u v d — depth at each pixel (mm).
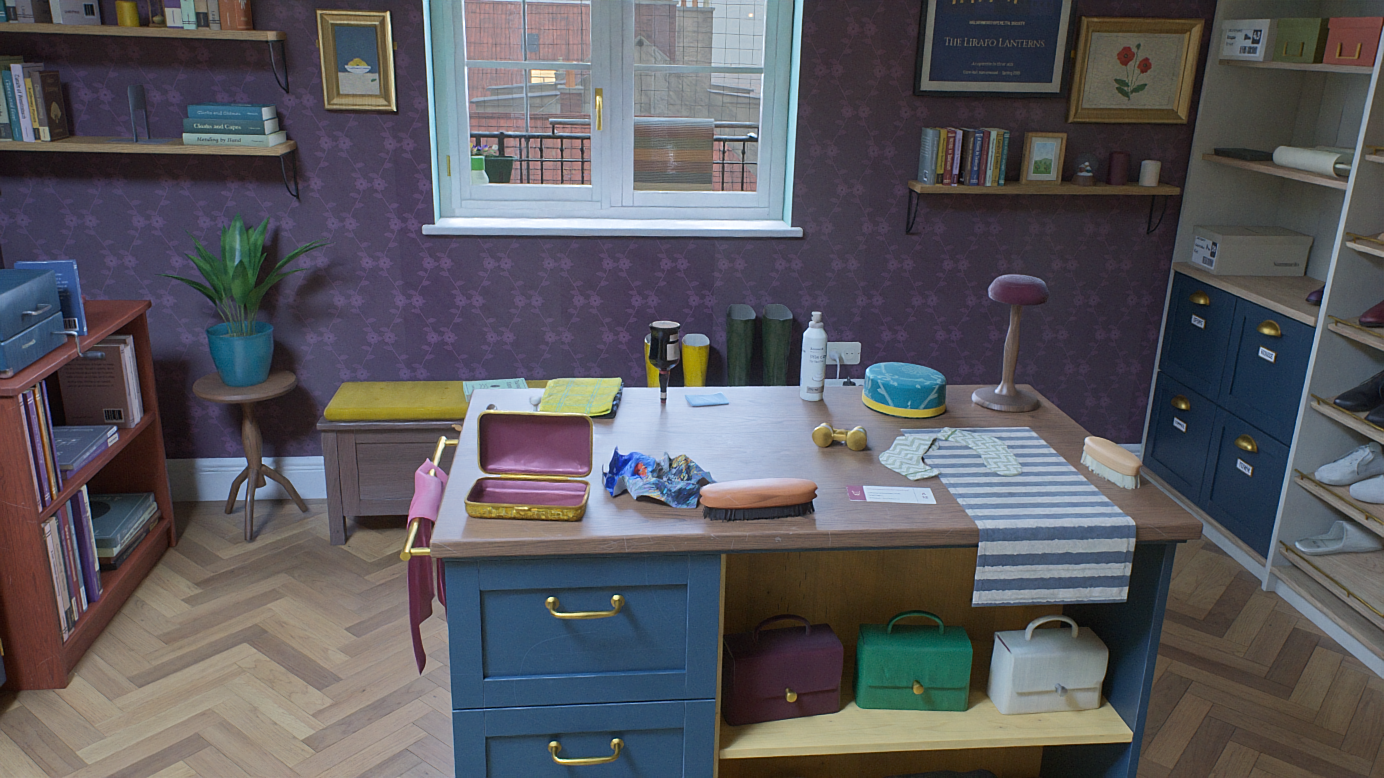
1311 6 3638
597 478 1826
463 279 3685
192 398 3718
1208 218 3835
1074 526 1698
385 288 3667
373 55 3423
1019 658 1878
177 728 2611
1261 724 2738
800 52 3566
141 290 3587
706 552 1663
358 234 3602
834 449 1980
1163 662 2991
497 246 3662
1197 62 3714
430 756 2529
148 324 3624
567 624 1689
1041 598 1724
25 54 3334
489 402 2176
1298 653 3057
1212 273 3686
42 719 2636
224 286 3456
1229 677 2932
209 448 3779
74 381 3142
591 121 3716
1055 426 2127
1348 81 3504
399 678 2822
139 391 3275
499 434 1762
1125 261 3914
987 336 3950
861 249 3797
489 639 1683
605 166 3758
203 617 3086
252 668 2852
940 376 2190
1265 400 3391
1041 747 2250
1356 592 3071
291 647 2950
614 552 1632
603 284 3741
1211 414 3662
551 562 1644
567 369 3823
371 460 3456
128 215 3510
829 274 3814
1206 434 3692
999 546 1687
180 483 3790
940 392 2152
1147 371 4060
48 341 2720
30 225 3489
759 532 1648
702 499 1684
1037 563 1704
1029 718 1912
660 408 2167
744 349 3672
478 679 1694
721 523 1673
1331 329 3108
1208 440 3681
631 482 1752
